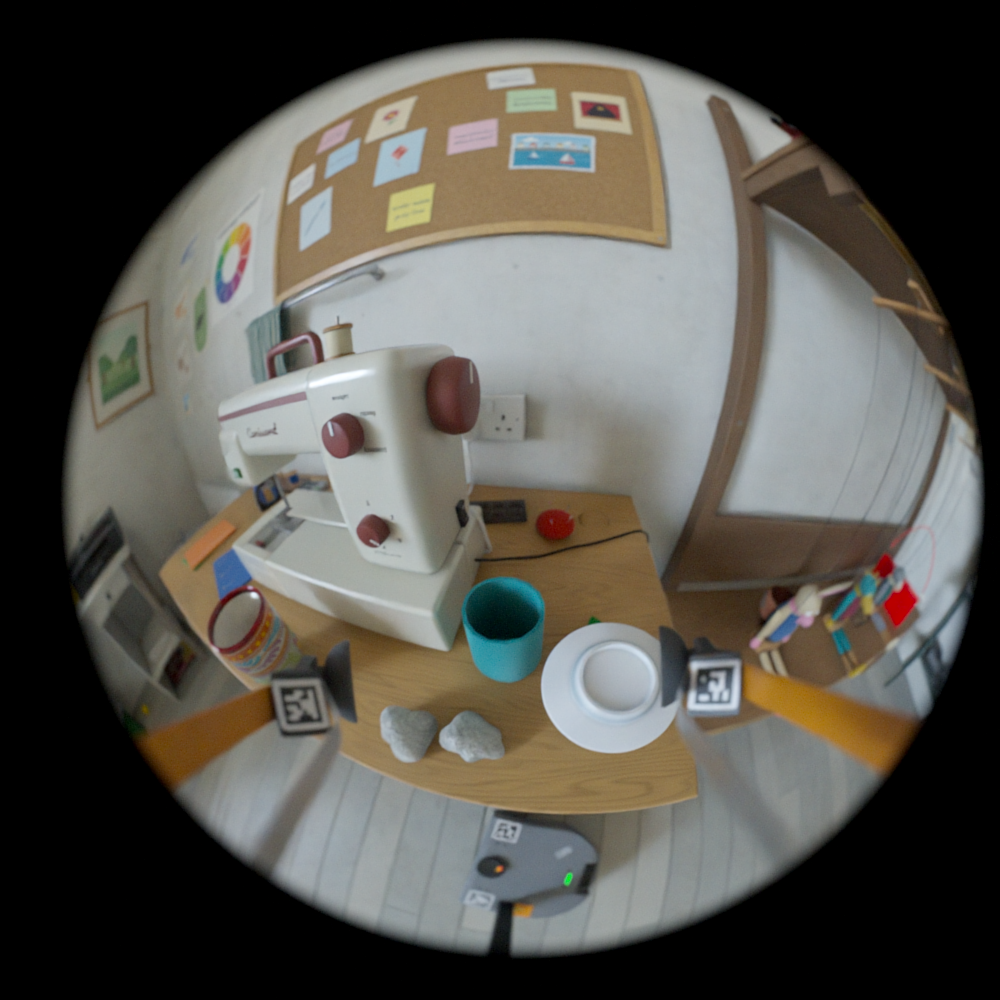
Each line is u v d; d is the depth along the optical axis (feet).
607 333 1.327
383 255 1.102
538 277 1.199
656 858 0.698
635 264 1.066
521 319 1.350
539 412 1.649
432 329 1.424
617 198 0.814
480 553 1.194
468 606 0.704
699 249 0.908
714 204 0.675
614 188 0.774
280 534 0.956
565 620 0.984
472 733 0.539
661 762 0.482
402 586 0.775
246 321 1.321
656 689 0.536
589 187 0.797
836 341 0.856
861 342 0.723
